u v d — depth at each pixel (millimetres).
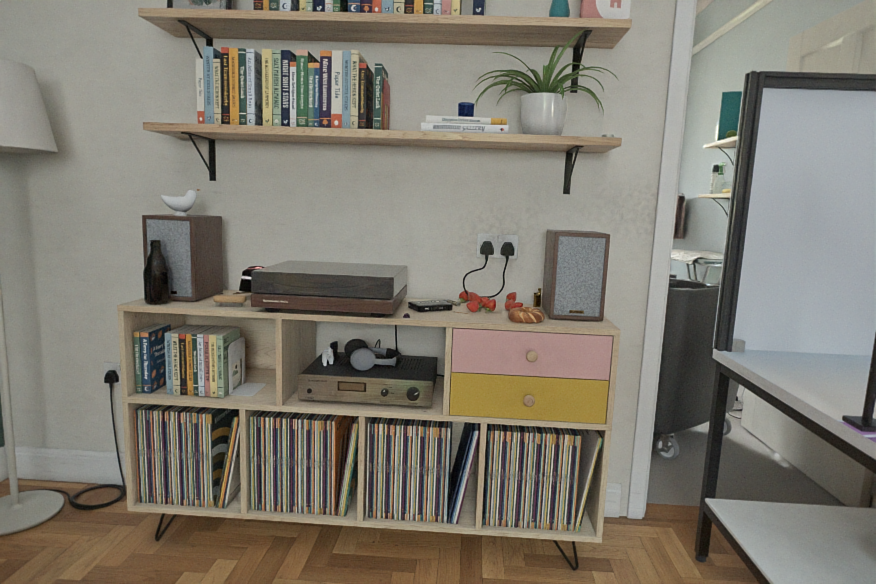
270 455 1731
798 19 3038
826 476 2329
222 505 1767
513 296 1932
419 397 1695
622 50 1842
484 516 1724
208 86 1742
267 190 1975
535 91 1744
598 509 1679
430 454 1700
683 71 1826
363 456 1691
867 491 2130
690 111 4522
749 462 2585
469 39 1803
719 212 3903
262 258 2014
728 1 3916
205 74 1738
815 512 1729
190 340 1713
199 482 1757
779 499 2255
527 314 1627
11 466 1906
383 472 1723
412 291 2002
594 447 1684
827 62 2449
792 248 1702
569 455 1679
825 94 1632
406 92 1899
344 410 1672
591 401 1628
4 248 2061
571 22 1633
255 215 1991
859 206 1674
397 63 1887
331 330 2040
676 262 4675
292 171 1961
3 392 1865
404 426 1695
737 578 1751
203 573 1677
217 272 1891
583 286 1678
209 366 1715
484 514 1723
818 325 1734
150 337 1726
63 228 2037
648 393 1994
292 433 1718
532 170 1916
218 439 1784
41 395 2142
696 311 2420
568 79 1697
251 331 2027
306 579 1668
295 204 1978
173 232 1722
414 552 1819
